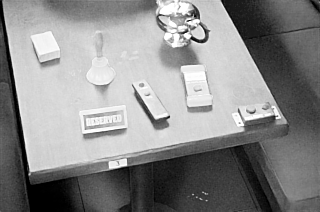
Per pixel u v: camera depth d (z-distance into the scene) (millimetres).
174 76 2270
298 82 2652
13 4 2583
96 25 2476
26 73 2307
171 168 2991
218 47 2365
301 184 2307
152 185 2554
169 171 2979
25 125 2136
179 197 2879
